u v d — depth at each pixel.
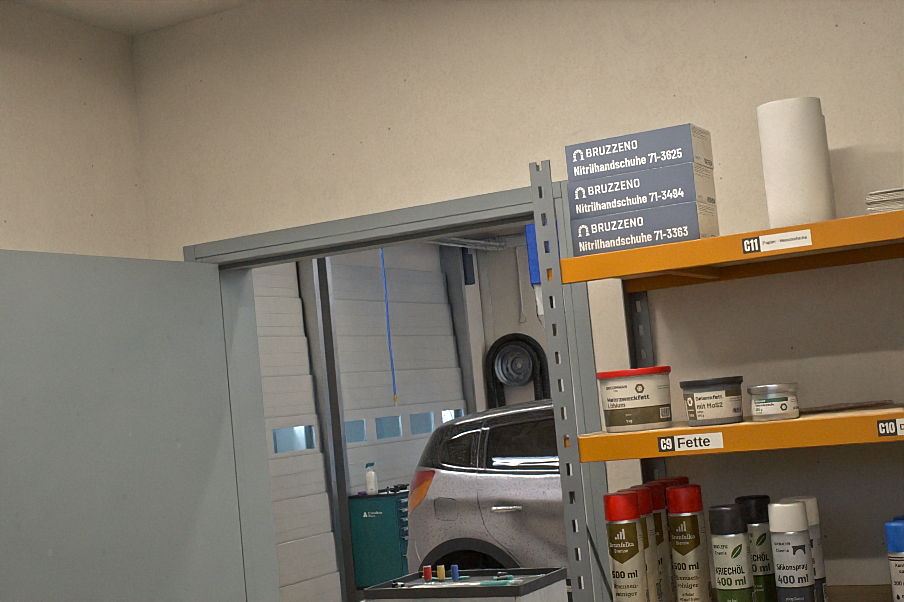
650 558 2.460
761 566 2.425
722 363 2.753
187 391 3.188
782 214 2.348
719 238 2.292
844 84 2.650
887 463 2.599
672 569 2.580
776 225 2.360
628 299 2.823
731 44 2.757
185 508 3.133
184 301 3.217
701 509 2.434
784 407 2.275
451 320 14.057
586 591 2.387
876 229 2.172
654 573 2.461
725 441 2.280
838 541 2.639
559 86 2.932
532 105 2.961
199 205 3.381
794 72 2.696
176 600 3.070
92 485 2.882
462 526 8.170
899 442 2.590
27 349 2.767
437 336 13.695
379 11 3.148
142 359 3.065
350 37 3.183
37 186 3.135
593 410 2.876
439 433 8.471
